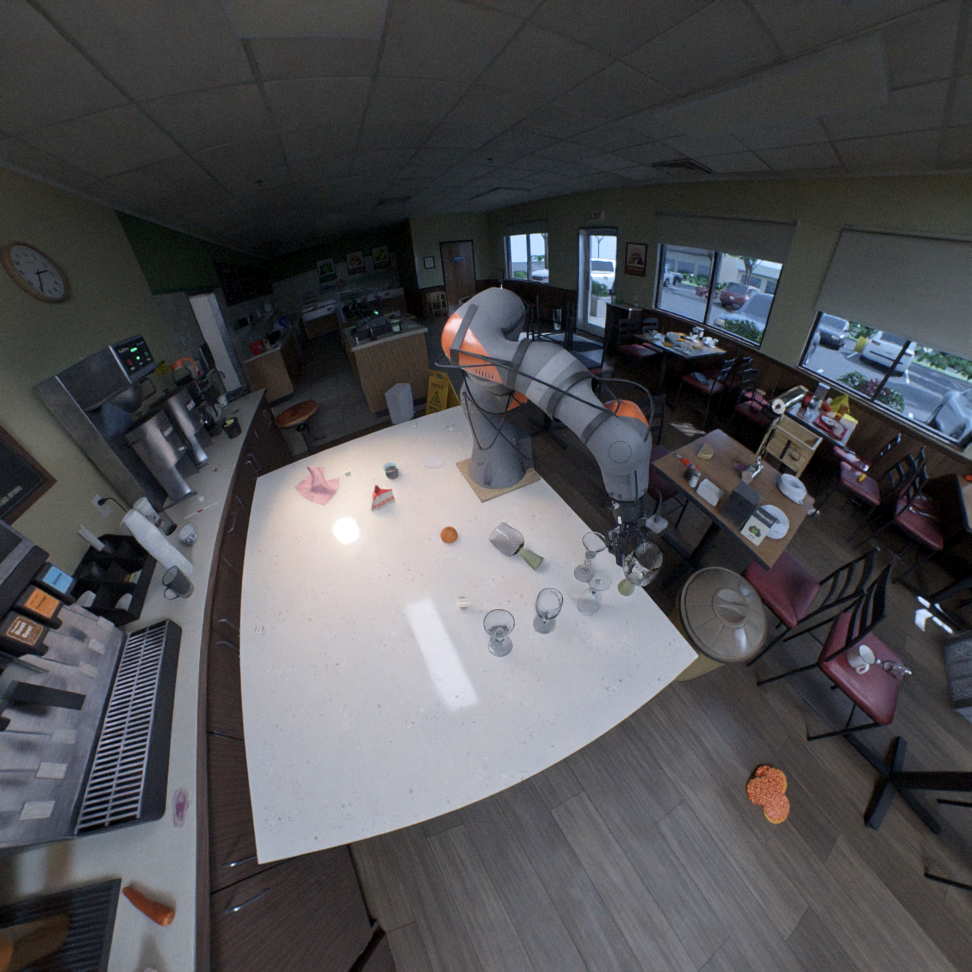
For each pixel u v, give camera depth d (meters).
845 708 0.824
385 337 2.886
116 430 0.912
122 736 0.377
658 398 1.712
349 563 1.033
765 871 0.498
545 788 0.966
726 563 1.692
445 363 4.569
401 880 0.676
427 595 0.930
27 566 0.304
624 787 0.909
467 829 0.849
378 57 0.664
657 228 2.912
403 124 1.313
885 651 0.656
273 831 0.397
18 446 0.499
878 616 0.547
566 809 0.880
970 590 0.934
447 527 1.063
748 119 0.840
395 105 1.062
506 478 1.213
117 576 0.746
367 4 0.396
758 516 0.933
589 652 0.752
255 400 2.109
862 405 1.660
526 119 1.360
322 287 7.095
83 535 0.665
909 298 1.028
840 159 0.893
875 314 1.291
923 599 1.019
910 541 1.246
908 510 1.148
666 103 0.946
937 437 1.135
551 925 0.531
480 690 0.706
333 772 0.531
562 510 1.145
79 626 0.438
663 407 1.755
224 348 3.203
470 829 0.848
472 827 0.855
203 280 2.347
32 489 0.542
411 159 2.026
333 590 0.952
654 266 3.333
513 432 1.162
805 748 0.776
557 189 3.593
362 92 0.880
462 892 0.645
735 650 0.864
